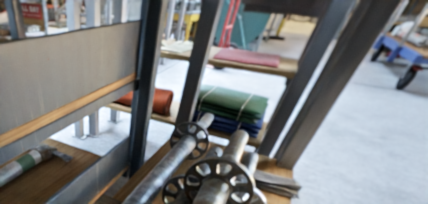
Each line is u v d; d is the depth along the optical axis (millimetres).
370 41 564
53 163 909
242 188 424
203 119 866
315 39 731
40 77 414
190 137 736
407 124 1694
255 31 2734
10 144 414
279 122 895
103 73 565
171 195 553
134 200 493
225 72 2563
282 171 797
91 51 500
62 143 1023
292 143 758
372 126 1647
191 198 493
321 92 657
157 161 815
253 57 926
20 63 372
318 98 667
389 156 1348
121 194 681
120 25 552
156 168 592
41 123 456
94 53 511
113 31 538
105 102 619
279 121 894
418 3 4191
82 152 975
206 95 1041
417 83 2510
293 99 837
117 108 1217
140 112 776
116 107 1217
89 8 1018
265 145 962
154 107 1133
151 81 706
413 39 2445
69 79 476
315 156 1318
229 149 533
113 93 636
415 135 1564
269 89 2179
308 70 777
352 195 1075
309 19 7228
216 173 433
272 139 938
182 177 511
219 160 417
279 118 889
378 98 2099
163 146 892
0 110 373
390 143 1467
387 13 530
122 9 1166
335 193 1081
